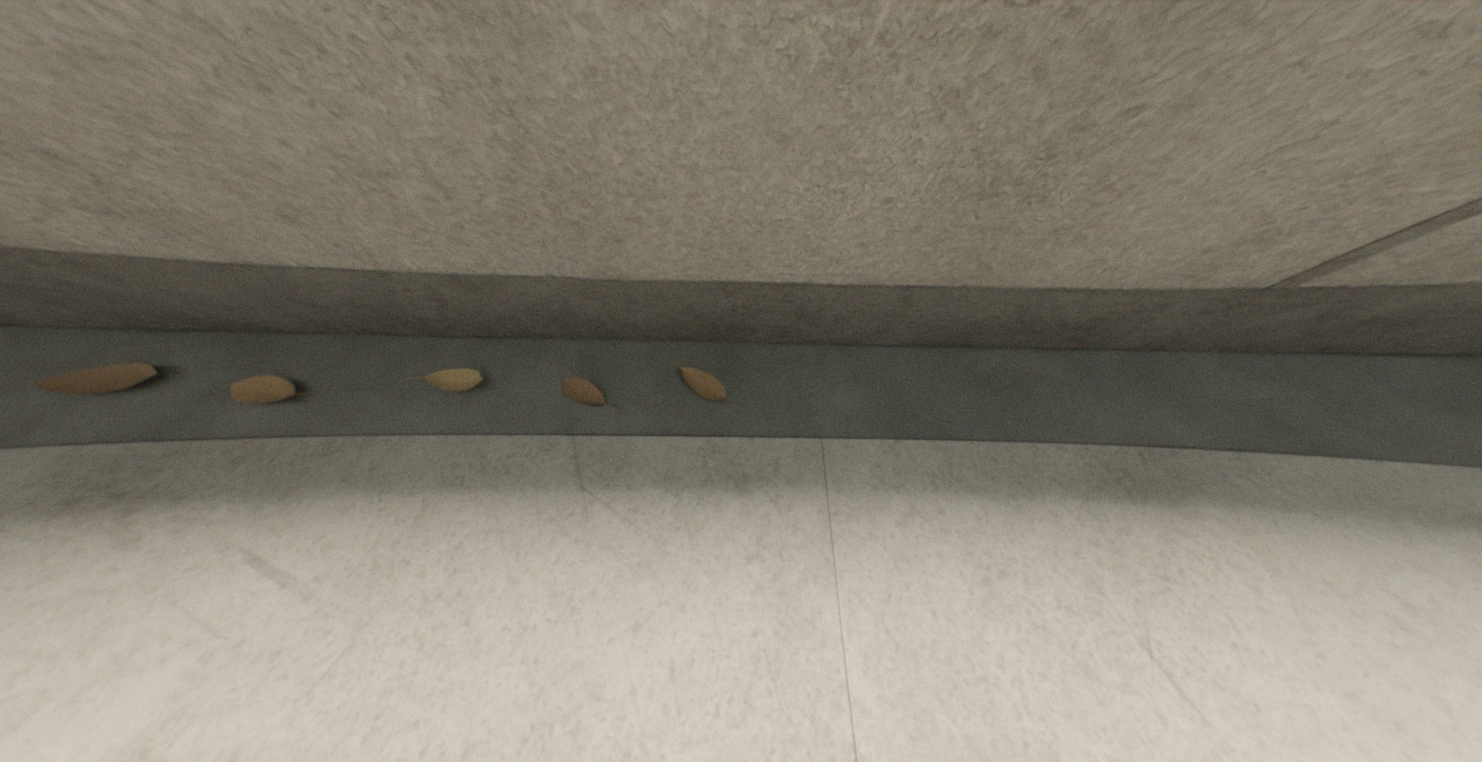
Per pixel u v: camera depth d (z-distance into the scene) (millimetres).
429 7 173
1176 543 330
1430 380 420
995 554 318
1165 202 260
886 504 334
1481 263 322
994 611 299
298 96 207
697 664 276
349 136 223
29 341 392
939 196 251
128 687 276
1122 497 346
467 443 349
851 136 216
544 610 289
